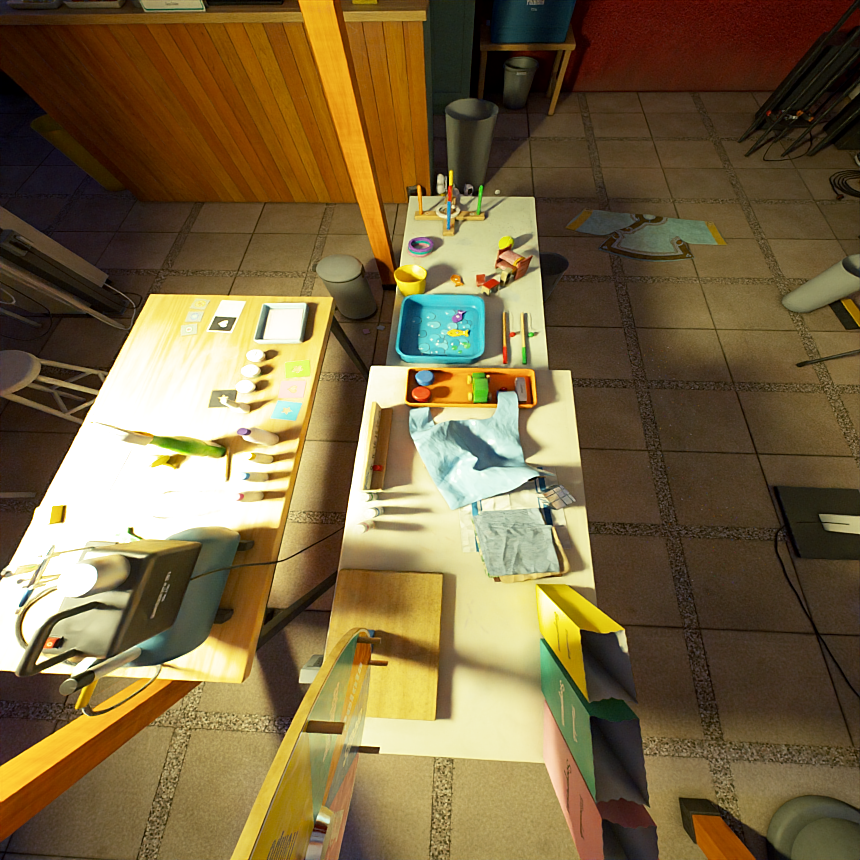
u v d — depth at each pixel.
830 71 2.053
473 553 0.650
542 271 1.723
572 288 1.846
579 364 1.651
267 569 0.609
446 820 1.019
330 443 1.509
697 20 2.228
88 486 0.675
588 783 0.381
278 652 1.197
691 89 2.606
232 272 1.941
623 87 2.608
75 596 0.362
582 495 0.690
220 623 0.551
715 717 1.105
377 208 1.322
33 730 1.122
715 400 1.560
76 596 0.362
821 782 1.037
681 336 1.706
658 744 1.080
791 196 2.115
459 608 0.613
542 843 0.995
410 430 0.732
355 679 0.354
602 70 2.508
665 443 1.481
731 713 1.107
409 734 0.543
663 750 1.074
